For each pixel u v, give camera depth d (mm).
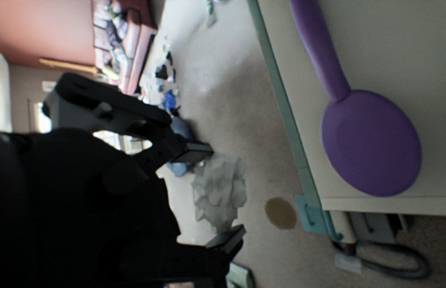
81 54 3948
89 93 75
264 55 261
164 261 61
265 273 1435
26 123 3687
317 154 211
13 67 3798
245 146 1473
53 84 4117
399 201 157
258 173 1384
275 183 1259
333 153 168
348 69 178
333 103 164
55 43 3545
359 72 171
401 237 747
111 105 82
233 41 1460
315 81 205
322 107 201
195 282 93
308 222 776
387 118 135
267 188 1324
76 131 64
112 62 3789
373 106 141
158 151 86
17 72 3815
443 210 137
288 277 1251
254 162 1407
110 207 60
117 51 3219
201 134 2062
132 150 4542
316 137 210
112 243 55
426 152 141
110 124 94
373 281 844
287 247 1231
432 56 134
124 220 63
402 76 148
